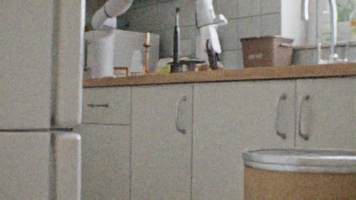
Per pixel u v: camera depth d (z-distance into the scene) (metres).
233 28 2.971
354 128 1.766
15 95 0.933
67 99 0.993
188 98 2.343
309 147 1.893
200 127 2.287
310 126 1.893
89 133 2.885
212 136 2.235
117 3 2.745
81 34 1.013
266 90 2.039
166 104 2.445
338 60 2.376
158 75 2.454
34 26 0.954
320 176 1.386
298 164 1.398
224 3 3.023
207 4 2.411
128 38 3.195
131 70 2.737
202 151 2.275
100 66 2.934
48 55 0.971
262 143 2.046
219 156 2.204
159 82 2.448
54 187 0.989
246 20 2.904
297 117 1.875
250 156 1.511
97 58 2.943
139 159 2.575
